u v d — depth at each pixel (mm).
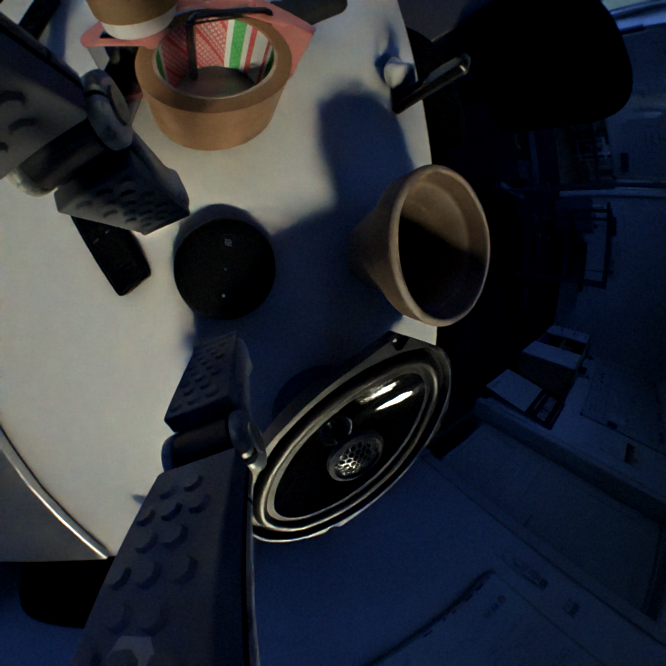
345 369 141
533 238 1546
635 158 468
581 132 2296
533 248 1580
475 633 428
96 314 123
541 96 282
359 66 147
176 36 52
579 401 1670
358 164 186
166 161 117
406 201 160
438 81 121
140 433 160
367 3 110
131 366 146
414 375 186
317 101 148
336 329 228
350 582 798
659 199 977
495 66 314
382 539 1018
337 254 205
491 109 427
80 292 112
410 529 1049
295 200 173
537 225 1529
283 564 901
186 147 120
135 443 159
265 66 94
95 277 116
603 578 400
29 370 96
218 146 121
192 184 132
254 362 198
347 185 188
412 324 276
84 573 134
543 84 257
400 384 191
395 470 209
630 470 792
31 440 100
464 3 215
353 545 1002
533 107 317
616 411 1333
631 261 1607
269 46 77
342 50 133
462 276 178
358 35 129
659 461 681
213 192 142
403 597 688
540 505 1030
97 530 145
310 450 191
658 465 663
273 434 129
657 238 1177
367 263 160
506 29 203
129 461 159
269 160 152
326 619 619
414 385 195
